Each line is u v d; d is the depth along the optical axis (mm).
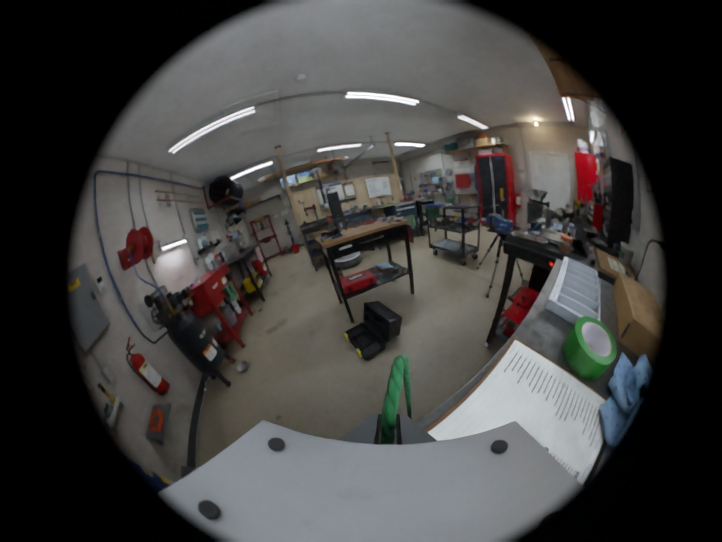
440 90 1163
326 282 2690
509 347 201
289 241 5695
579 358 95
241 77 385
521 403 120
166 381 526
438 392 886
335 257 1378
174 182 1076
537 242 522
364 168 5698
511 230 747
